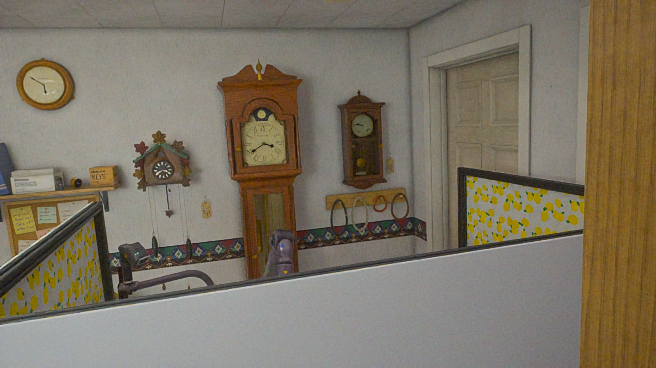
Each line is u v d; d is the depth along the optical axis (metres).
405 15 2.440
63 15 2.061
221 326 0.675
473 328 0.812
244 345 0.689
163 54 2.452
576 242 0.857
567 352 0.886
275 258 1.562
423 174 2.799
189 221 2.601
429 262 0.767
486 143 2.306
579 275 0.870
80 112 2.378
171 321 0.652
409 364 0.781
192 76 2.506
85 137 2.399
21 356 0.600
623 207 0.279
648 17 0.253
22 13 1.985
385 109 2.841
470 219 2.023
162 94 2.476
